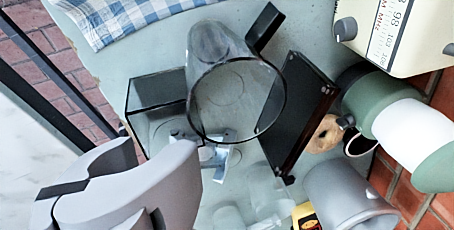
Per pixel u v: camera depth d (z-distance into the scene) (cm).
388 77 35.6
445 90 35.9
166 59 32.0
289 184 54.7
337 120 38.2
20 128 32.3
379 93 34.1
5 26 81.4
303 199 62.4
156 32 29.7
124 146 23.9
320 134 48.5
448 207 42.1
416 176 28.4
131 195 16.0
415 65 24.0
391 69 25.3
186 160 20.6
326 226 47.8
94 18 27.0
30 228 14.1
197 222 57.2
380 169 57.8
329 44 36.5
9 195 38.5
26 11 97.6
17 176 36.7
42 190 16.8
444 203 42.7
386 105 33.4
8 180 36.8
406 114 31.2
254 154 47.4
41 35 103.7
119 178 17.7
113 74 31.5
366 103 34.9
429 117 29.8
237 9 30.3
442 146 26.6
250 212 60.1
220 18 30.5
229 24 31.2
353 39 29.4
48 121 34.7
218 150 42.9
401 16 22.4
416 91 33.9
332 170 51.9
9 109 30.5
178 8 28.5
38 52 89.2
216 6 29.5
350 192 47.0
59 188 16.9
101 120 111.0
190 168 21.5
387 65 25.4
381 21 24.8
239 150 45.7
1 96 29.3
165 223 18.9
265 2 30.6
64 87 97.9
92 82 121.0
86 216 14.7
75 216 14.7
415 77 40.3
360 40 28.5
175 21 29.4
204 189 50.3
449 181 27.0
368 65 38.2
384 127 32.9
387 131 32.4
